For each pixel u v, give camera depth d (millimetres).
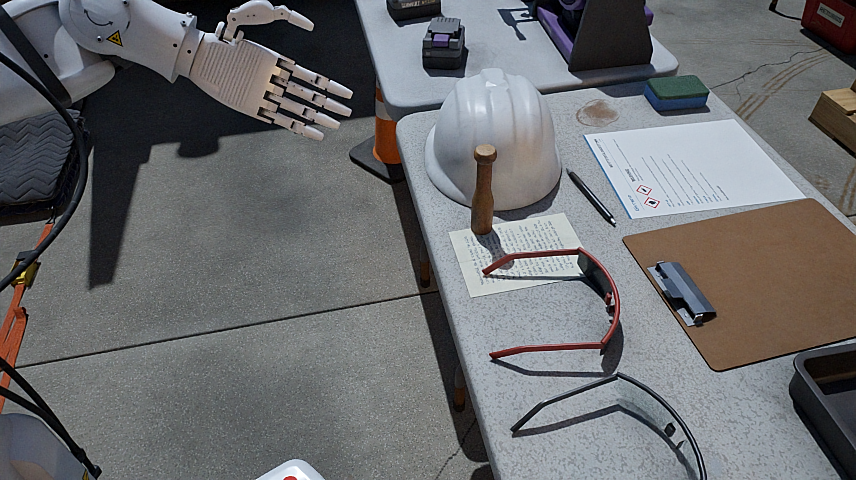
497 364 685
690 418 631
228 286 1758
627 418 633
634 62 1164
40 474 431
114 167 2192
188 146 2276
